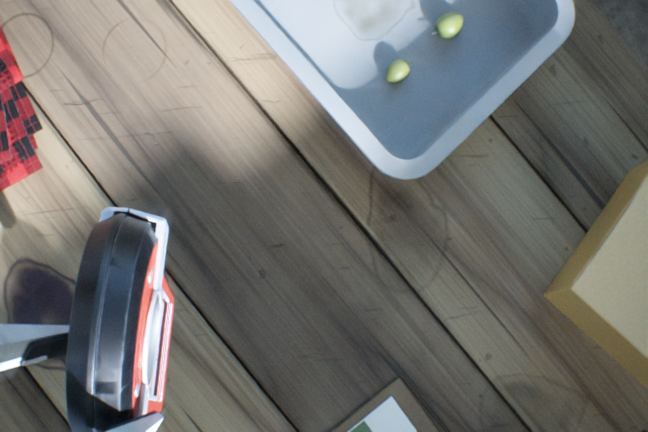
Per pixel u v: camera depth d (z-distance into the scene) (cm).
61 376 74.5
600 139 77.9
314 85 72.9
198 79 78.0
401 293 75.8
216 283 75.7
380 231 76.5
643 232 68.2
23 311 75.0
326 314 75.5
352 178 77.1
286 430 74.2
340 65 77.9
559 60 78.8
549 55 73.6
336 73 77.8
